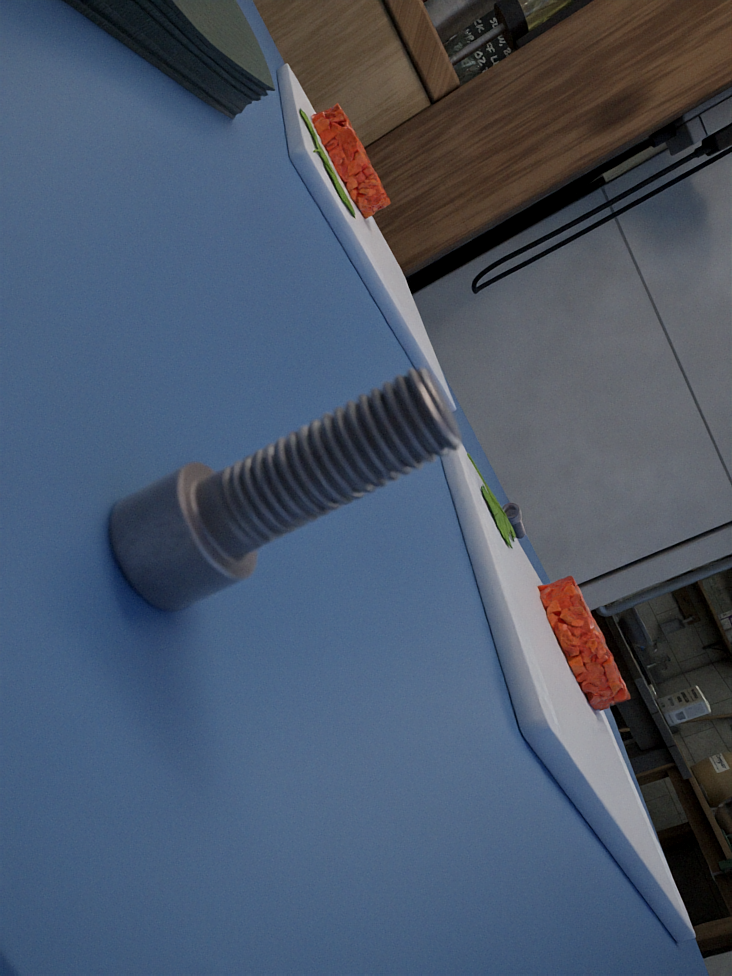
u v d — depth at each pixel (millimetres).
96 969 61
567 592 472
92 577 84
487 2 1009
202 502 89
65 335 103
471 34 4259
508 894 171
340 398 252
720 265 1154
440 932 127
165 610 94
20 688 67
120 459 101
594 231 1167
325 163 479
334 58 849
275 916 86
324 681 130
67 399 96
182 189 191
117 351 115
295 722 113
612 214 1105
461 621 268
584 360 1231
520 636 307
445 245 886
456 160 855
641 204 1144
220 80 262
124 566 89
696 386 1217
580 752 313
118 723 77
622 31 790
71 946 60
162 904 71
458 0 1004
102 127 157
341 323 327
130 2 187
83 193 131
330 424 85
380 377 361
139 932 67
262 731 103
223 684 99
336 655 141
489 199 862
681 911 395
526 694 282
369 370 339
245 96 294
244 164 288
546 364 1242
